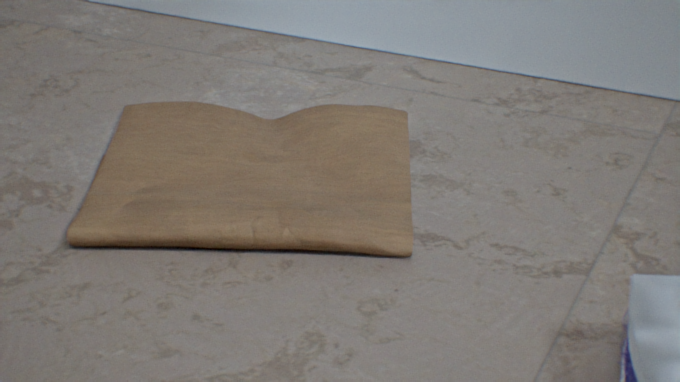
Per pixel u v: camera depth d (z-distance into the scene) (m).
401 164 0.725
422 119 0.789
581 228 0.684
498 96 0.818
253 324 0.606
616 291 0.635
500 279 0.642
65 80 0.827
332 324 0.607
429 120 0.788
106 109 0.793
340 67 0.851
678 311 0.545
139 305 0.618
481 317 0.614
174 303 0.619
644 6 0.800
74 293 0.625
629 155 0.754
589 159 0.749
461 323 0.610
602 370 0.581
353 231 0.651
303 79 0.834
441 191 0.715
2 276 0.636
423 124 0.783
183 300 0.622
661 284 0.563
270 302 0.622
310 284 0.635
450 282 0.639
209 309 0.616
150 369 0.576
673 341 0.528
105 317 0.609
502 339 0.600
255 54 0.866
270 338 0.597
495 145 0.762
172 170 0.719
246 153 0.740
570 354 0.591
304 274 0.643
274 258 0.654
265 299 0.624
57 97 0.806
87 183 0.716
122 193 0.695
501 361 0.586
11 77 0.829
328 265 0.650
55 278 0.636
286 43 0.882
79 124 0.775
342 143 0.740
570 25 0.821
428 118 0.790
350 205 0.674
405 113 0.774
